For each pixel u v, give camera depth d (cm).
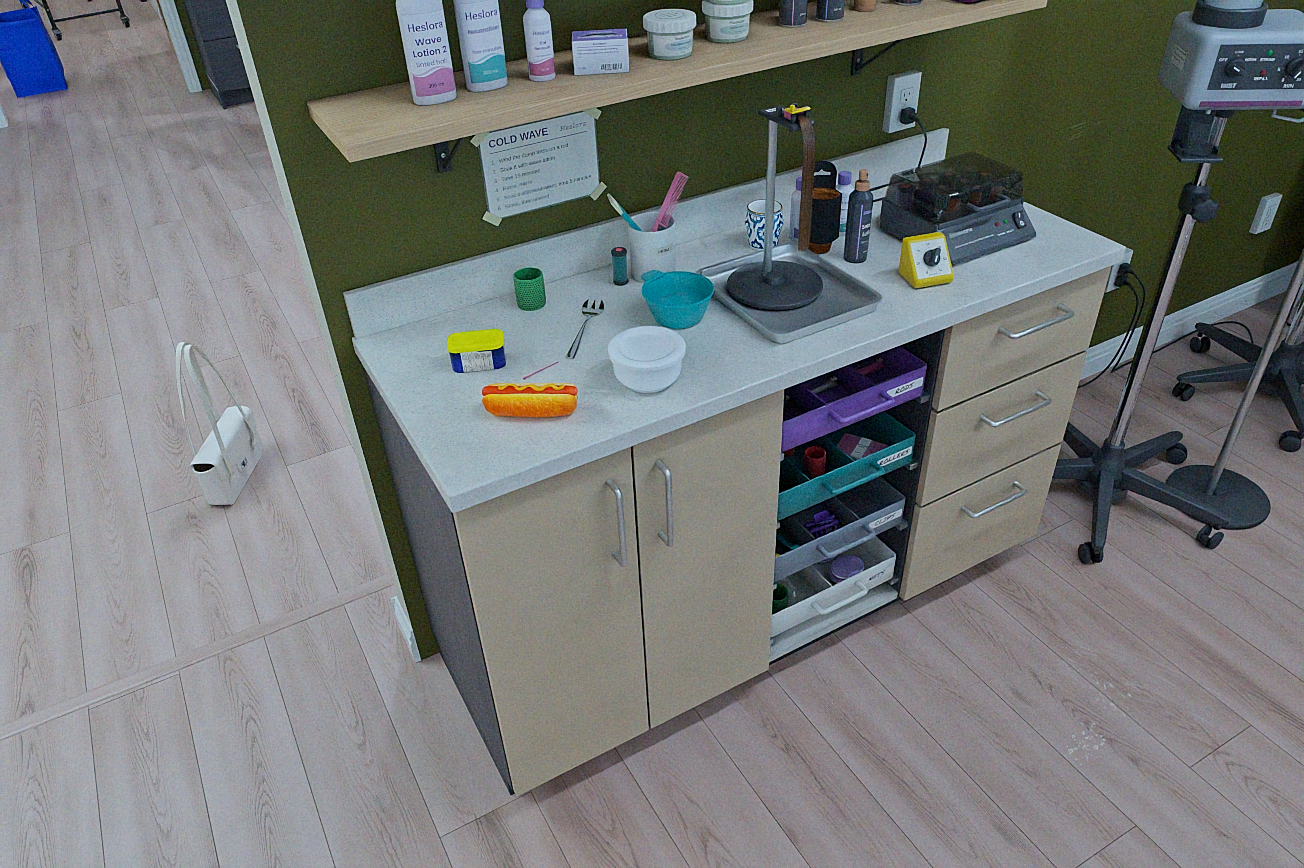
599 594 165.8
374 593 242.6
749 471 168.7
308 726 211.1
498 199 173.0
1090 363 302.2
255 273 388.0
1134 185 267.3
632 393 154.7
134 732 211.8
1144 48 239.6
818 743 202.3
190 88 585.2
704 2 162.5
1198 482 260.0
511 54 160.9
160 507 273.0
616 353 151.7
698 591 179.5
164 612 240.3
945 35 205.5
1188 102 188.9
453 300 177.6
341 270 165.7
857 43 165.9
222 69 544.6
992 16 178.0
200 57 580.2
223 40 537.4
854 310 167.9
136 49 672.7
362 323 170.9
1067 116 238.5
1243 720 202.4
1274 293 339.6
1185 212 209.3
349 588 244.3
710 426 157.8
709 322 171.6
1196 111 196.1
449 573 164.8
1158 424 284.4
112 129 537.8
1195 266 306.1
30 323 362.5
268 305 366.0
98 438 301.2
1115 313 296.9
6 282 390.9
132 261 401.6
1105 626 224.2
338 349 173.1
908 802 190.7
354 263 166.2
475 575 148.8
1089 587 234.1
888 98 205.6
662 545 167.4
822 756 199.8
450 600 175.0
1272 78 184.0
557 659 169.3
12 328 360.0
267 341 344.6
